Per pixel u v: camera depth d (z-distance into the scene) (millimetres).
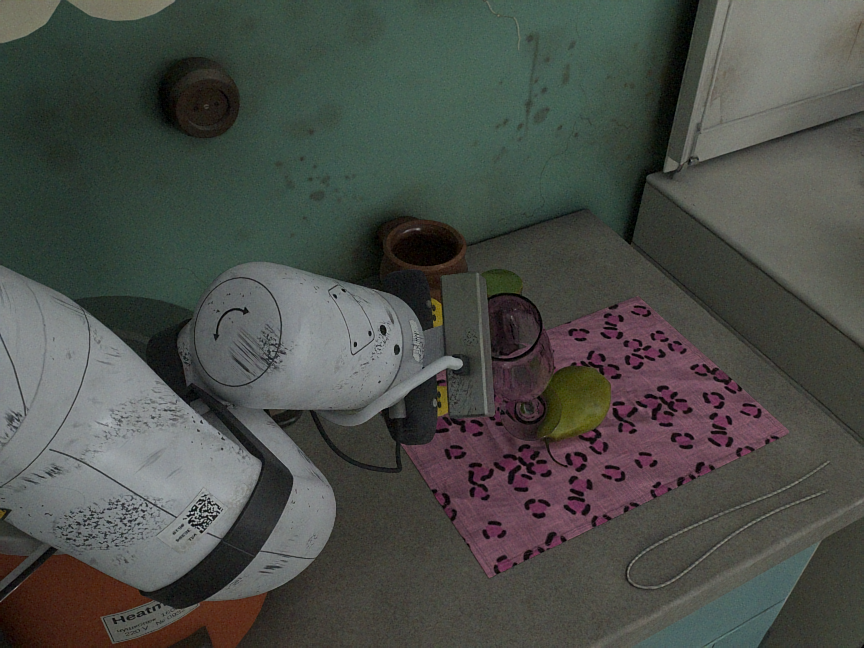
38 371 291
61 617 548
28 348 288
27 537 486
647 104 1109
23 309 291
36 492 318
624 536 779
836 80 1196
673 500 810
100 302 630
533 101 1009
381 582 738
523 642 702
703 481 828
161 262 894
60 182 787
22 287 300
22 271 823
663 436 867
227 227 907
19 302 291
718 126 1125
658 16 1024
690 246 1128
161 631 587
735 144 1170
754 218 1090
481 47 925
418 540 770
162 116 796
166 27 748
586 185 1148
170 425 338
